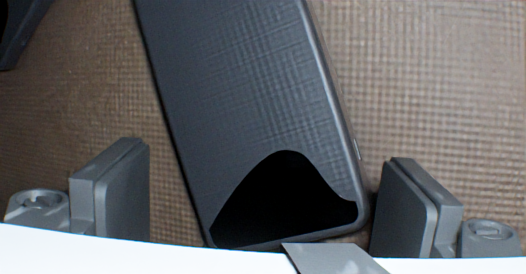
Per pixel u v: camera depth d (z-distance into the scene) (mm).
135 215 108
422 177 101
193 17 172
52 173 237
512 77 145
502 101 148
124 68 207
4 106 249
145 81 203
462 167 157
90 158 223
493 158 152
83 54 216
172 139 202
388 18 160
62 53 222
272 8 160
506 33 144
